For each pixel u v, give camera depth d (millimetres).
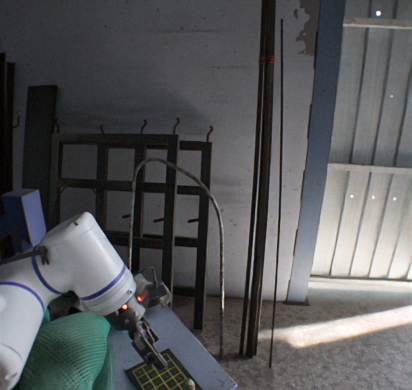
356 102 1755
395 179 1851
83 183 1683
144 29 1570
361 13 1586
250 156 1728
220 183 1808
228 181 1797
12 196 998
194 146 1683
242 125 1675
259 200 1451
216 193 1833
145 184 1645
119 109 1743
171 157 1620
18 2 1603
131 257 1717
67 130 1834
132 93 1699
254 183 1449
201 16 1508
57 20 1612
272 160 1717
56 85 1731
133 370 684
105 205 1806
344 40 1629
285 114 1619
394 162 1828
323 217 2010
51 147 1717
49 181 1723
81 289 448
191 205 1884
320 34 1454
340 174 1919
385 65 1658
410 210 1902
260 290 1507
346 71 1684
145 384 647
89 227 451
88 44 1636
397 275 2075
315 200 1757
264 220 1463
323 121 1600
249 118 1656
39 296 412
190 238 1724
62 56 1680
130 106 1728
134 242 1661
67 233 422
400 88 1687
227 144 1724
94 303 458
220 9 1484
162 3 1511
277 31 1482
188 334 815
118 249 2078
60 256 426
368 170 1821
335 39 1451
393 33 1577
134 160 1694
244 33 1509
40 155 1736
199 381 663
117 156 1844
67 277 437
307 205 1774
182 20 1528
